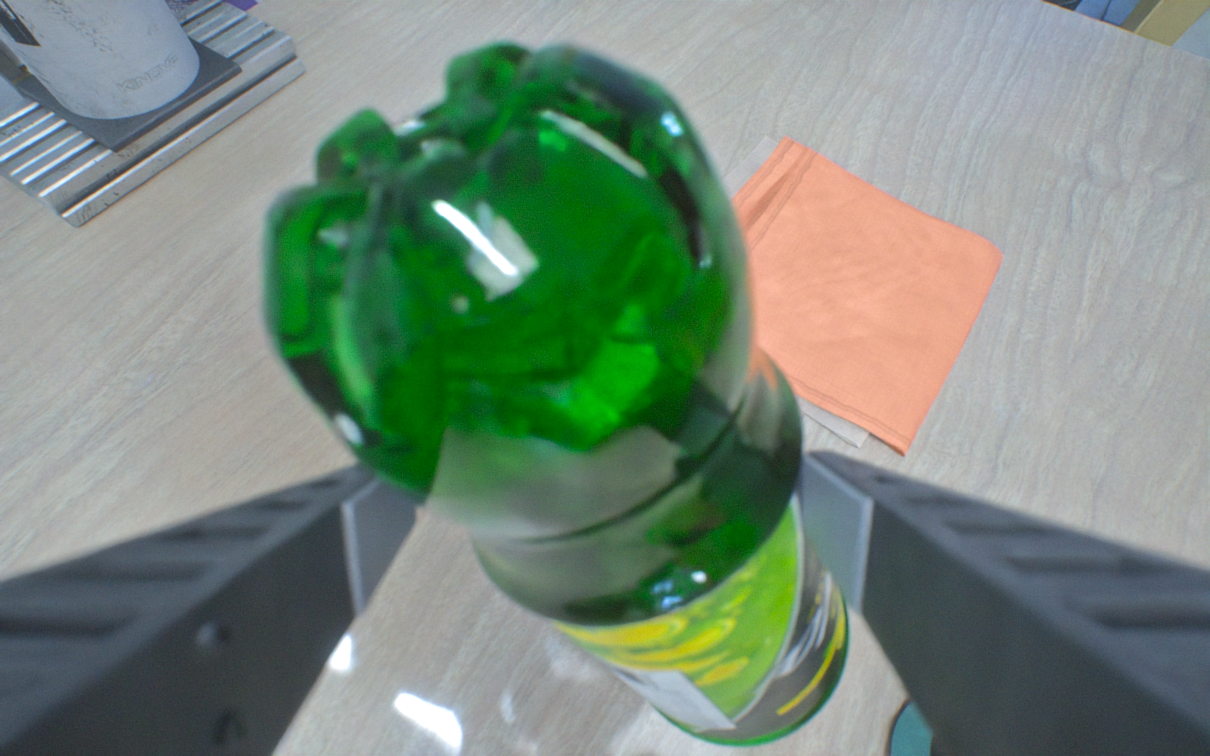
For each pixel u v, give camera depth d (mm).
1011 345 363
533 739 258
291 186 402
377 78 457
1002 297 380
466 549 294
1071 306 379
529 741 257
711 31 501
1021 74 489
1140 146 452
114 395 326
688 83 468
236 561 54
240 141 420
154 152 396
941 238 386
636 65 476
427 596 284
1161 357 363
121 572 56
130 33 347
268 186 402
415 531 298
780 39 499
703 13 512
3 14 315
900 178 427
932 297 364
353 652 271
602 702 265
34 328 344
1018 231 407
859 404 331
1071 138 454
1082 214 417
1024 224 410
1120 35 519
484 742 257
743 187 408
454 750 255
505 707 263
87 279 361
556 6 509
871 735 263
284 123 430
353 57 468
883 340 350
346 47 473
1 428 315
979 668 51
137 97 370
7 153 367
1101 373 356
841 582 79
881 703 269
